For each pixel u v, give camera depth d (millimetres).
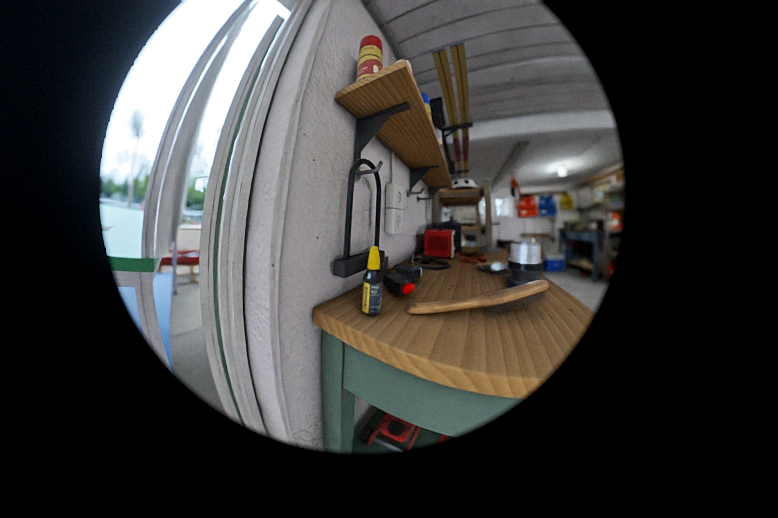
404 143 519
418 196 872
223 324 246
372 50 331
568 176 2102
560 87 646
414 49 706
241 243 278
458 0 422
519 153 1444
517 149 1489
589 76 455
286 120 270
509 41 526
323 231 299
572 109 762
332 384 221
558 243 2453
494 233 3336
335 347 233
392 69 253
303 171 267
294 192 253
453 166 1614
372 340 182
